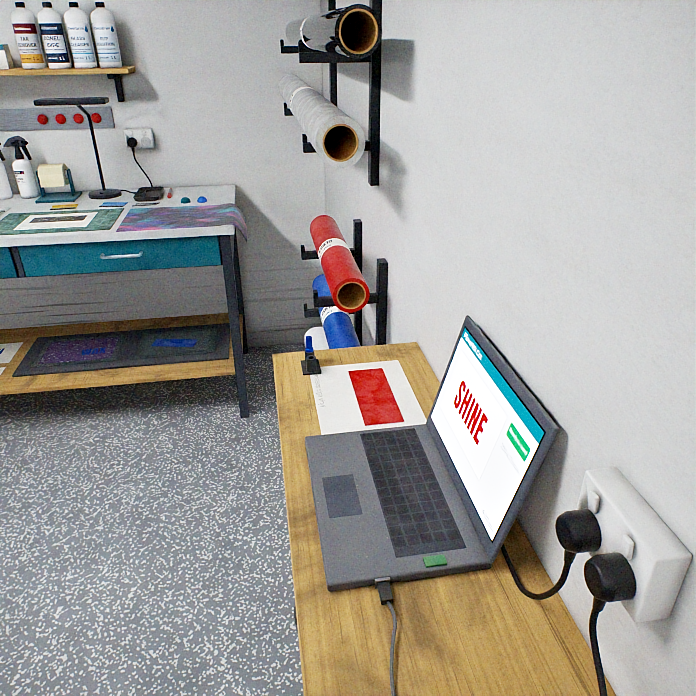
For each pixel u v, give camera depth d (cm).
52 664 161.4
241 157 276.8
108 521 208.7
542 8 67.5
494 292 88.5
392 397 115.7
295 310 318.8
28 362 259.6
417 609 73.4
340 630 70.9
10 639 168.2
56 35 231.0
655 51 49.6
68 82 250.8
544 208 71.0
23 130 255.9
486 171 87.7
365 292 154.9
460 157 98.2
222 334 282.7
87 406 273.2
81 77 250.7
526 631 70.6
